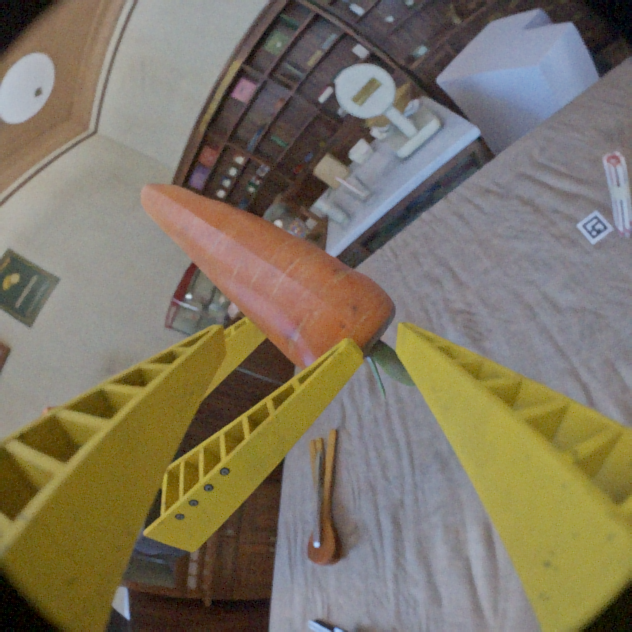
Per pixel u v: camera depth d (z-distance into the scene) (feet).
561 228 1.027
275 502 4.147
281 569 1.591
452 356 0.242
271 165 7.744
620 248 0.698
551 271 1.037
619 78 0.532
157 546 0.244
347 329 0.363
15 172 3.796
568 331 0.876
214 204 0.487
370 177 3.347
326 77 5.773
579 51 1.174
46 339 3.849
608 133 0.734
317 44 4.921
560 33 1.114
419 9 3.623
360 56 4.827
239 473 0.294
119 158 6.899
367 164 3.659
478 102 3.190
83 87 4.615
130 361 5.090
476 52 2.679
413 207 3.542
